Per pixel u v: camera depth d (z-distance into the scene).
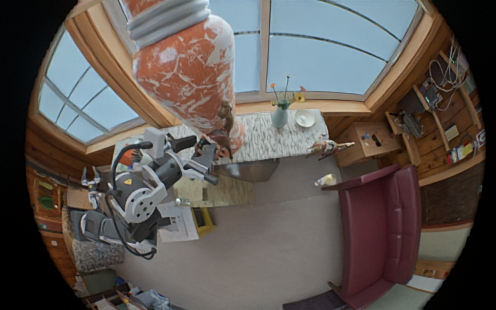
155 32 0.121
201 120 0.355
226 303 0.796
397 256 0.398
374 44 0.369
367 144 0.918
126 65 0.313
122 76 0.323
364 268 0.552
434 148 0.437
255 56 0.565
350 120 0.999
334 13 0.285
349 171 1.362
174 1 0.087
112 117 0.664
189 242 1.107
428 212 0.716
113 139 0.785
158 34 0.124
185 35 0.147
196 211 1.020
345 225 0.812
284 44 0.476
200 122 0.363
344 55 0.498
